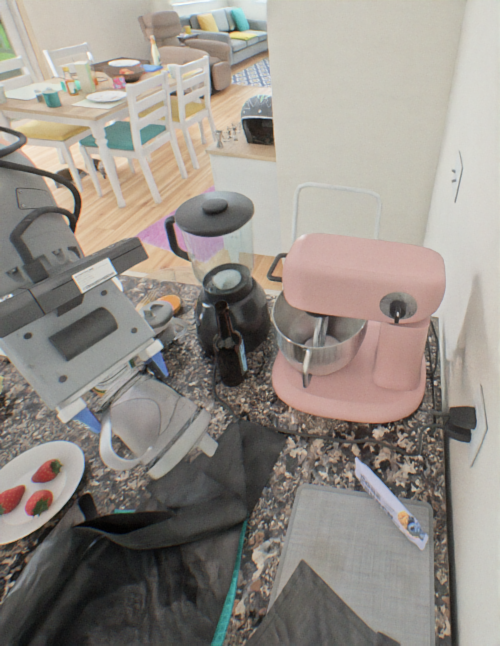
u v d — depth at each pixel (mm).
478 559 505
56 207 401
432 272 678
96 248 2451
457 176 1066
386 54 1549
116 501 636
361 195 1901
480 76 929
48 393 355
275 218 2191
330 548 605
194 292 1038
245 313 839
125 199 2947
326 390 795
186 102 3208
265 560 589
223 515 577
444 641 533
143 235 2561
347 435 756
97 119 2431
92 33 4568
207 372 844
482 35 972
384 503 633
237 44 6364
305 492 666
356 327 877
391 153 1770
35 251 377
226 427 750
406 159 1778
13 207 377
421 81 1590
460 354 771
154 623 516
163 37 4903
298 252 694
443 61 1542
